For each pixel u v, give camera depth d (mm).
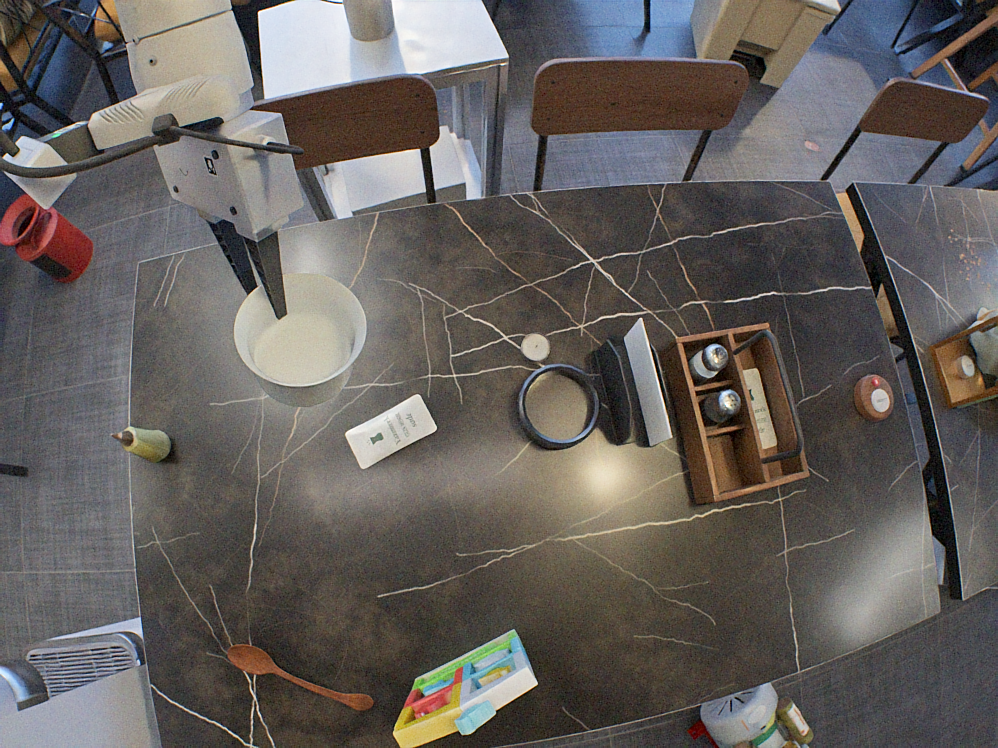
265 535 641
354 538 641
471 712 402
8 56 1185
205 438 671
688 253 728
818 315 706
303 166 851
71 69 1825
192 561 632
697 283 717
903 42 1768
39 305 1531
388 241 734
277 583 627
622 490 652
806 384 682
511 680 430
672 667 598
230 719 583
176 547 636
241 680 596
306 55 862
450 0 894
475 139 1641
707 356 599
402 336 701
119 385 1457
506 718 587
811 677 1238
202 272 729
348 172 1327
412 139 838
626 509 646
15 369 1476
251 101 294
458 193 1355
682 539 636
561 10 1806
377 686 597
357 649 608
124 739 613
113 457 1405
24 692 467
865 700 1209
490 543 639
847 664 1241
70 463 1400
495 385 684
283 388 369
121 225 1594
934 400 674
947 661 1217
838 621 602
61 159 204
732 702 1073
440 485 656
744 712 1013
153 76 241
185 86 225
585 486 654
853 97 1733
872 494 642
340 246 734
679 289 715
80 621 1286
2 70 1266
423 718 427
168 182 348
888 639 1251
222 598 621
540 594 623
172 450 667
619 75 750
